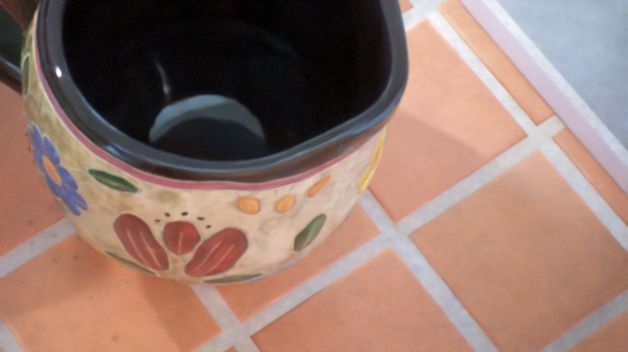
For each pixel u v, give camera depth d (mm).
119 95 527
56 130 447
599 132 543
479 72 552
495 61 553
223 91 536
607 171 536
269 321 514
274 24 522
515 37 558
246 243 456
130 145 429
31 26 462
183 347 509
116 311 514
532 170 537
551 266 522
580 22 1632
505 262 523
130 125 529
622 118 1588
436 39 556
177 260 463
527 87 549
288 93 529
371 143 452
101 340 510
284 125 530
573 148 540
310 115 525
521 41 557
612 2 1643
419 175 535
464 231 527
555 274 521
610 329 514
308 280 520
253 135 533
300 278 520
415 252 524
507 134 542
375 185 533
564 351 511
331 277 520
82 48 509
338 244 525
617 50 1620
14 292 516
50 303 515
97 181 444
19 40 504
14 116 542
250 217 445
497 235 527
